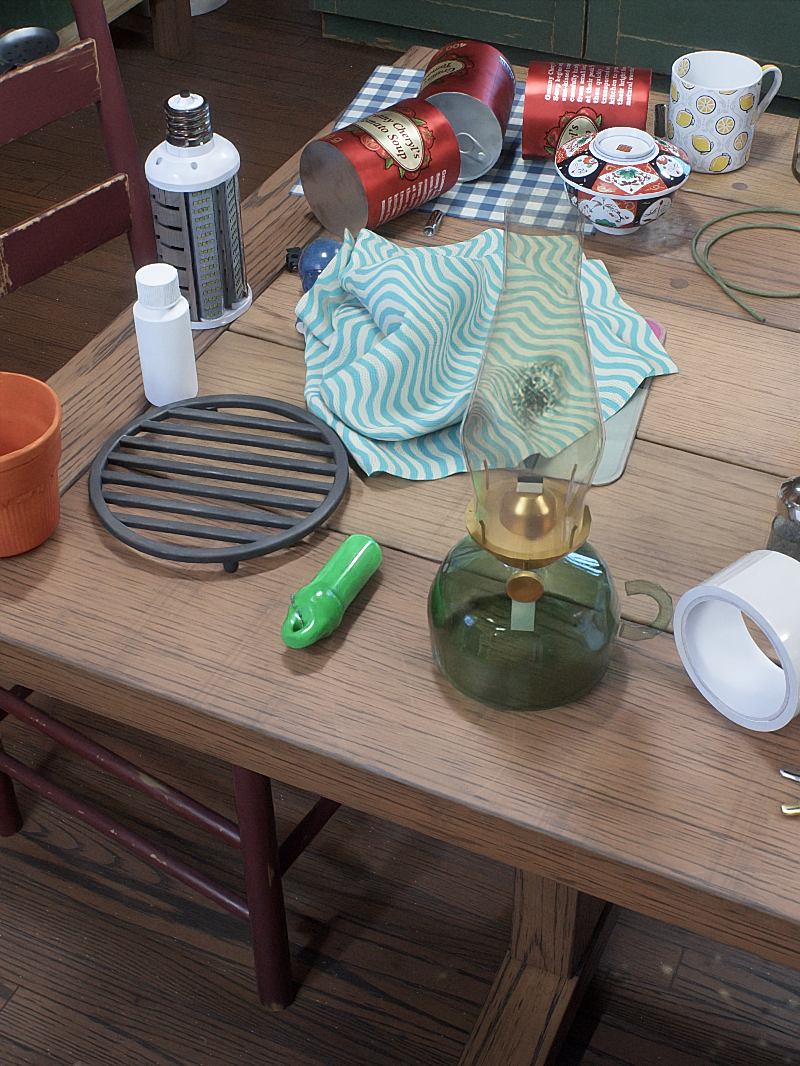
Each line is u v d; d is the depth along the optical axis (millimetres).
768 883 842
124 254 2803
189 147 1169
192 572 1034
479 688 953
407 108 1346
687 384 1189
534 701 944
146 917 1734
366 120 1334
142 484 1079
